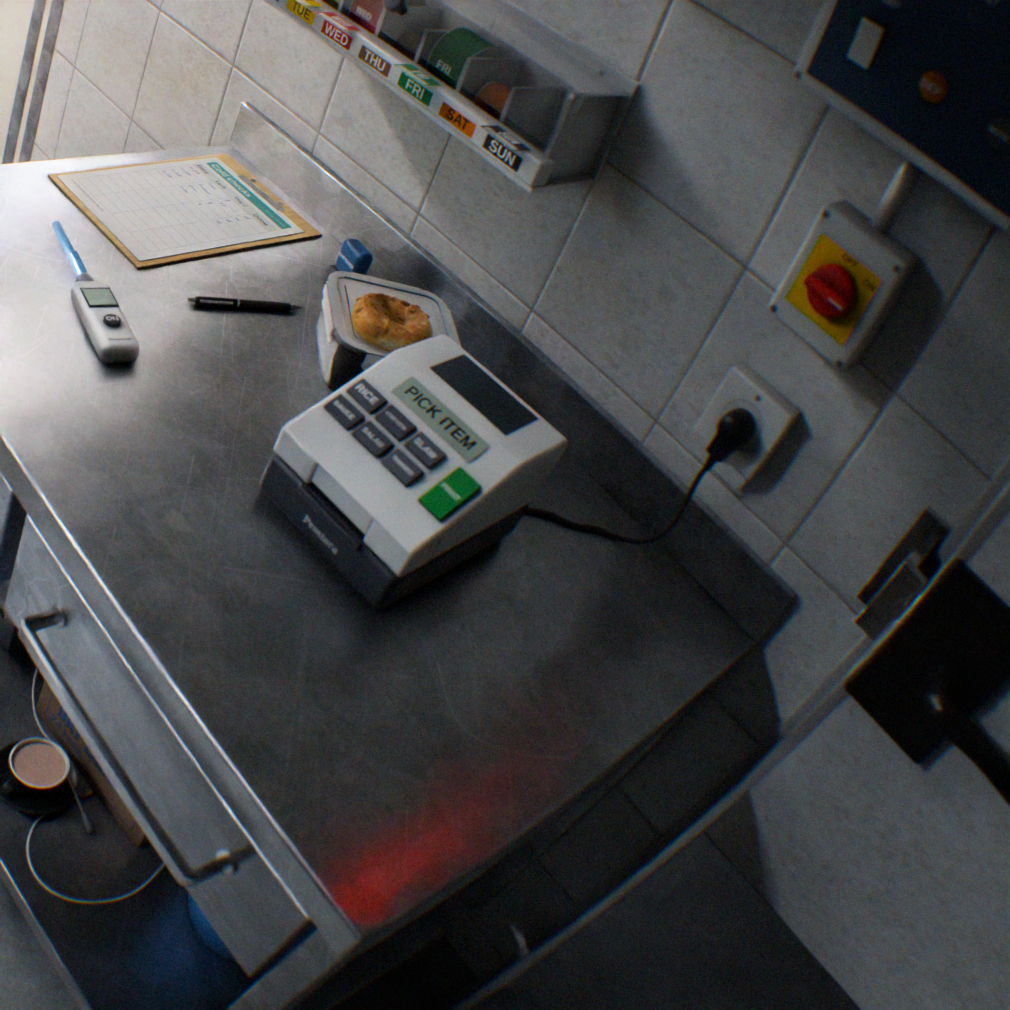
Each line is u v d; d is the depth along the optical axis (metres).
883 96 0.716
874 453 0.828
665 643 0.916
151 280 1.239
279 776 0.737
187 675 0.801
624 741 0.809
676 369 1.019
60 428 1.004
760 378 0.925
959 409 0.748
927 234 0.764
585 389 1.123
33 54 2.051
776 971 0.814
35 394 1.036
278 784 0.731
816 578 0.886
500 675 0.854
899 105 0.704
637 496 1.057
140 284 1.228
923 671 0.695
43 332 1.117
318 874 0.671
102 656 0.884
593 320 1.104
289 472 0.946
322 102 1.421
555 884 1.194
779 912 0.821
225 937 0.780
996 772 0.585
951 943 0.648
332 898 0.656
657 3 0.976
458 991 1.347
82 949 1.184
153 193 1.395
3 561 1.048
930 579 0.745
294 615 0.873
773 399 0.898
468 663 0.861
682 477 1.022
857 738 0.762
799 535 0.903
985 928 0.620
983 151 0.644
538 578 0.963
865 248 0.772
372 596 0.882
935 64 0.670
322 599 0.894
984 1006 0.604
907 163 0.750
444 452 0.903
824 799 0.789
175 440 1.025
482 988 1.191
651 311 1.039
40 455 0.969
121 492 0.953
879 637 0.796
